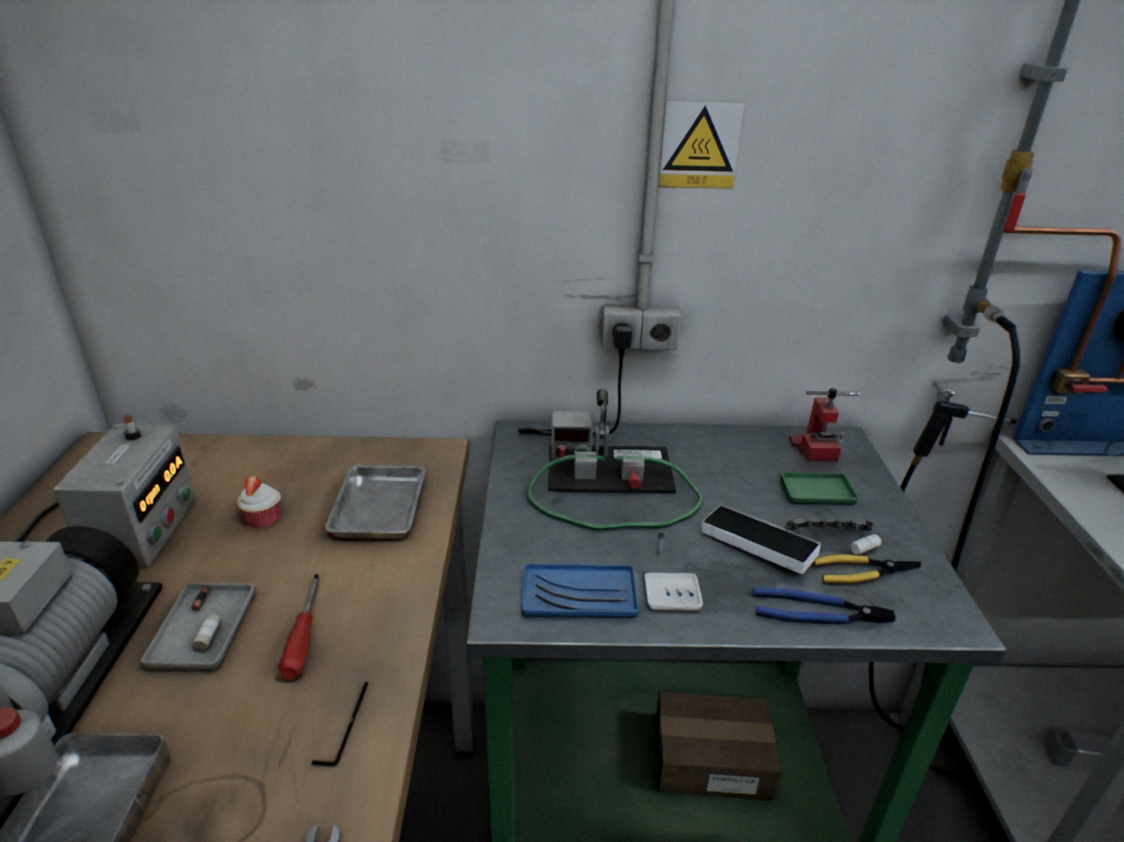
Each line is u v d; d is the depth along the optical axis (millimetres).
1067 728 1756
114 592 998
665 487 1361
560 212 1350
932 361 1508
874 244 1384
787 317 1458
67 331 1438
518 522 1278
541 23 1195
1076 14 1193
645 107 1260
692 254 1392
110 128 1272
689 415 1570
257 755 893
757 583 1165
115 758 882
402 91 1245
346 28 1197
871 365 1512
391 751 902
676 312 1417
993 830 1769
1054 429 1522
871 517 1314
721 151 1296
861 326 1468
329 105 1256
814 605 1128
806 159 1305
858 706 2049
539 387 1534
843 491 1372
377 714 946
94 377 1516
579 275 1411
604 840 1504
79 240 1371
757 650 1060
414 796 1806
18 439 1311
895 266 1406
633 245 1382
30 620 869
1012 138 1289
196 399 1544
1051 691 1846
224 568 1165
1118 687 1861
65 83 1236
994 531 1646
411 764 920
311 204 1340
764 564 1203
